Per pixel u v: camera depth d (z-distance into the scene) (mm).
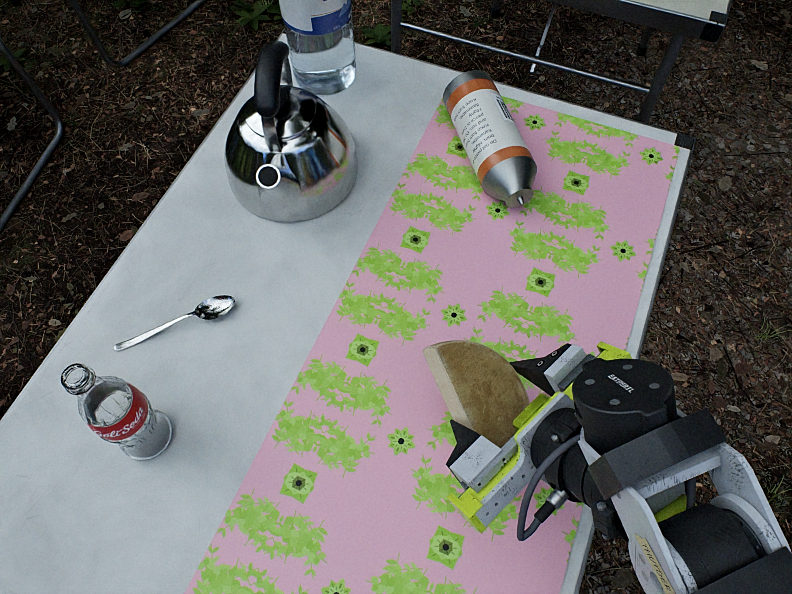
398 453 663
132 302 753
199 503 644
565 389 547
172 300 753
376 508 637
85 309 749
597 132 864
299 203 773
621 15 1014
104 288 762
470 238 786
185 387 702
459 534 624
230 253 783
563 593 600
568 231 789
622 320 731
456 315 737
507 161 756
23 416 689
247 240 792
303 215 792
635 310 737
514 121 875
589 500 458
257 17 2010
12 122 1830
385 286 756
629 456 385
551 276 760
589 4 1020
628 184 822
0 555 623
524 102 892
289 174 735
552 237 785
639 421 395
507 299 746
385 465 657
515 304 743
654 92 1166
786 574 358
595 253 774
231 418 685
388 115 886
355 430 675
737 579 356
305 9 778
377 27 1985
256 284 762
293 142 736
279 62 686
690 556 365
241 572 611
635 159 841
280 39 961
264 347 723
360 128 876
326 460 660
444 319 735
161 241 793
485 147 775
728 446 391
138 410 589
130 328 737
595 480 417
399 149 857
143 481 655
